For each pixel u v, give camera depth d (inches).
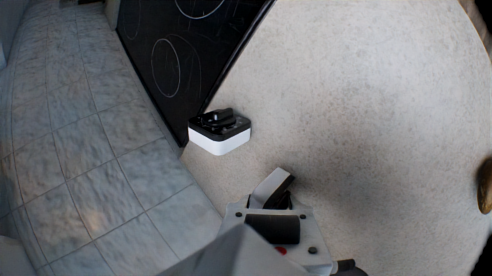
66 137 14.38
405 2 3.54
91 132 16.16
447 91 3.54
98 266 10.52
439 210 4.45
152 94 20.62
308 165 9.33
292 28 7.29
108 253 11.66
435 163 4.54
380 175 6.67
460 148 3.44
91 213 12.67
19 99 12.02
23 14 14.95
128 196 15.24
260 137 10.97
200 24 11.66
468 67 2.36
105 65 20.70
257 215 5.41
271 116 9.91
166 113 19.58
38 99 13.77
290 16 7.09
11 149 9.72
